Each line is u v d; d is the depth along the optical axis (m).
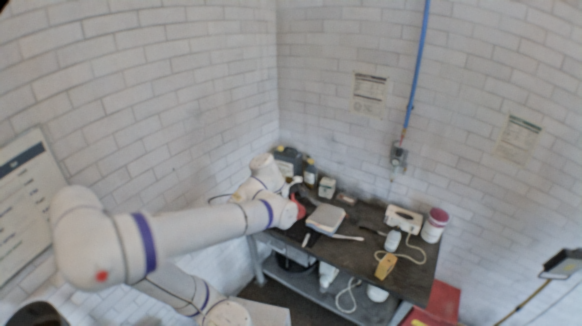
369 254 1.252
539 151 0.798
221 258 1.639
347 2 0.912
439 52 0.849
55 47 0.389
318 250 1.272
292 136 1.642
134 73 0.682
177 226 0.434
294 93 1.421
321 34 1.093
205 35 0.859
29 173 0.461
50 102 0.456
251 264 2.050
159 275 0.556
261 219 0.655
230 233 0.560
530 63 0.627
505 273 1.246
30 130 0.421
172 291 0.612
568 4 0.368
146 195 0.954
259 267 1.951
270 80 1.373
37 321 0.477
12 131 0.372
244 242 1.831
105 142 0.697
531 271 1.113
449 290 1.498
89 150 0.650
